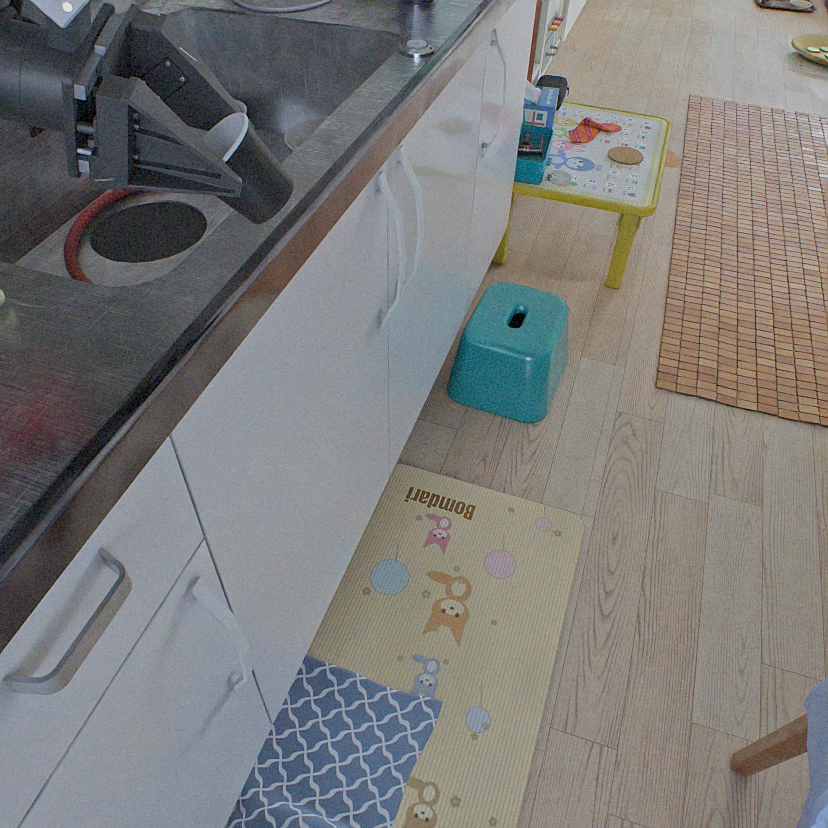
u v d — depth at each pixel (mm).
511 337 1567
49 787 503
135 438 476
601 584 1347
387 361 1094
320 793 1067
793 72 3192
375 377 1053
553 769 1114
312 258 721
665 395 1705
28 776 476
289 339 718
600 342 1837
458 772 1098
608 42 3395
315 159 737
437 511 1441
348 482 1057
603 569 1370
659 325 1890
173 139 451
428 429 1617
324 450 913
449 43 966
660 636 1274
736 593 1336
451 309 1466
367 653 1229
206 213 1018
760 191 2396
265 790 1067
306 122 1098
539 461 1556
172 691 661
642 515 1459
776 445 1599
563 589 1326
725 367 1770
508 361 1553
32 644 448
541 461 1556
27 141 891
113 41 436
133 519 526
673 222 2253
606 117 2154
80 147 441
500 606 1298
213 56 1132
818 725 649
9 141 865
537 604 1303
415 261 990
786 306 1950
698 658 1245
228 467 658
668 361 1782
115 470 464
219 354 558
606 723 1165
